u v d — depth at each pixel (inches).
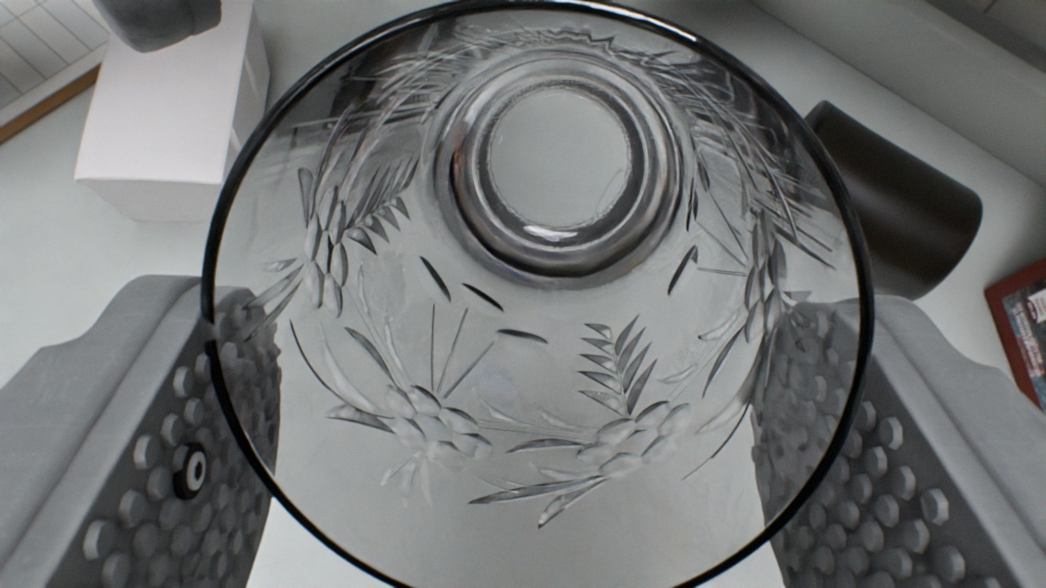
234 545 3.13
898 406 2.63
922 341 2.86
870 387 2.83
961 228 14.70
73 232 15.77
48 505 2.01
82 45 17.53
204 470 2.72
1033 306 16.11
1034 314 16.09
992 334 17.21
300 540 13.78
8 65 17.08
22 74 17.02
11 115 16.56
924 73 18.88
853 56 19.85
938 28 17.83
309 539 13.81
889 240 14.92
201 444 2.71
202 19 3.09
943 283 17.63
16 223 15.71
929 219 14.72
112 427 2.26
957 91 18.67
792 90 19.58
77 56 17.39
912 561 2.52
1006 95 17.92
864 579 2.83
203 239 16.03
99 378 2.39
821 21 19.68
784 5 20.05
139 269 15.60
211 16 3.11
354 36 18.73
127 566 2.19
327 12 18.95
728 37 20.11
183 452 2.57
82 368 2.43
